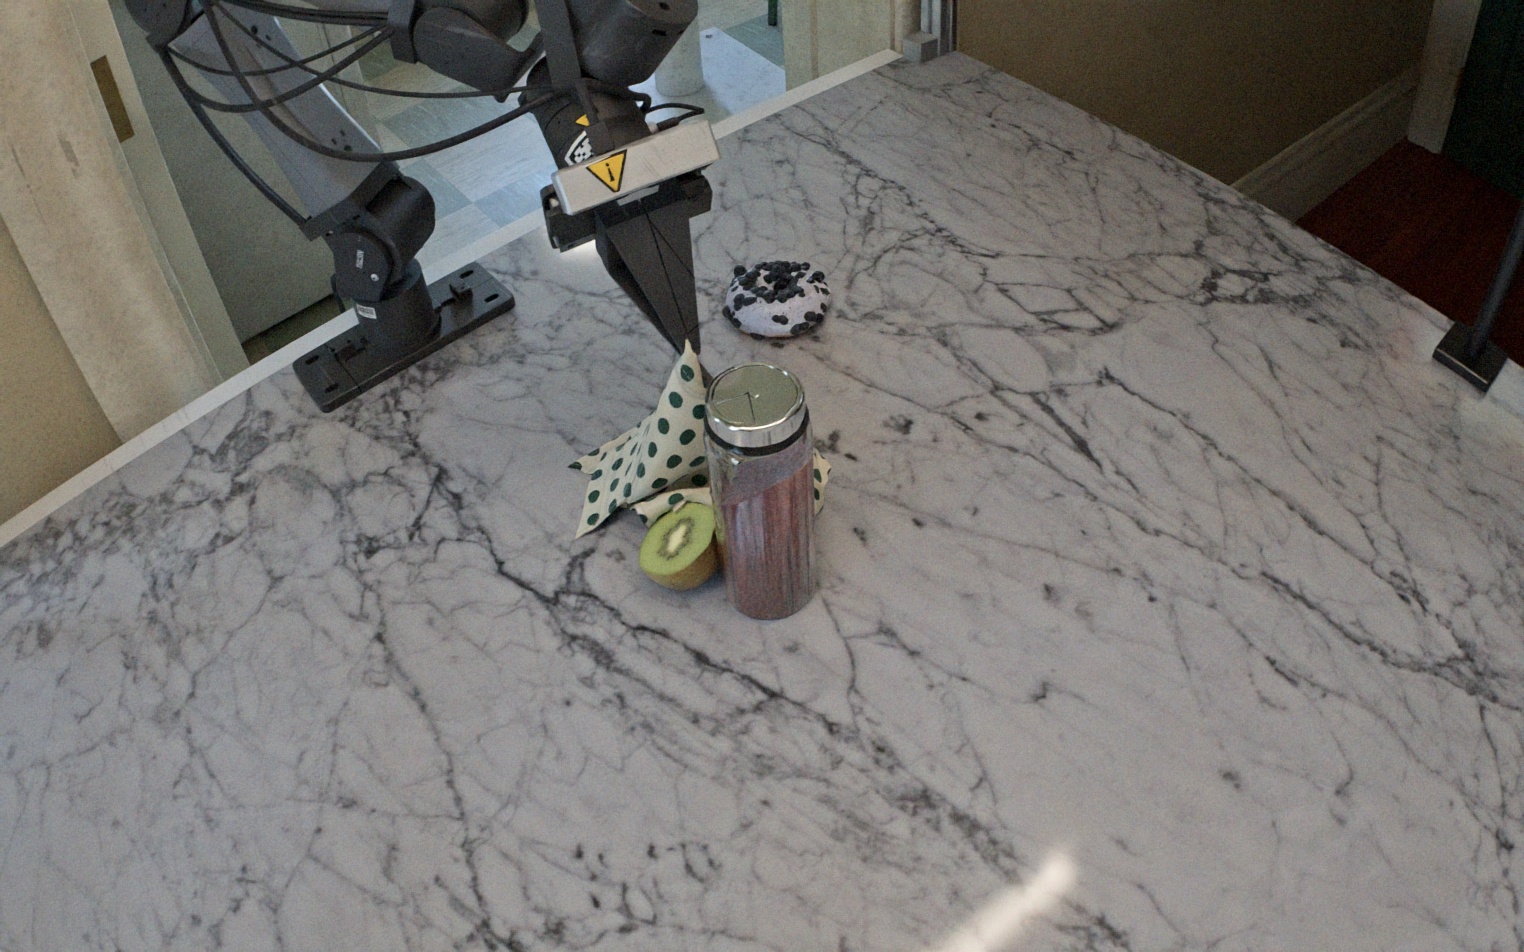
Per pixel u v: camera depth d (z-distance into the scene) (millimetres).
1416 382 816
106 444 881
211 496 802
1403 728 609
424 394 864
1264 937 532
